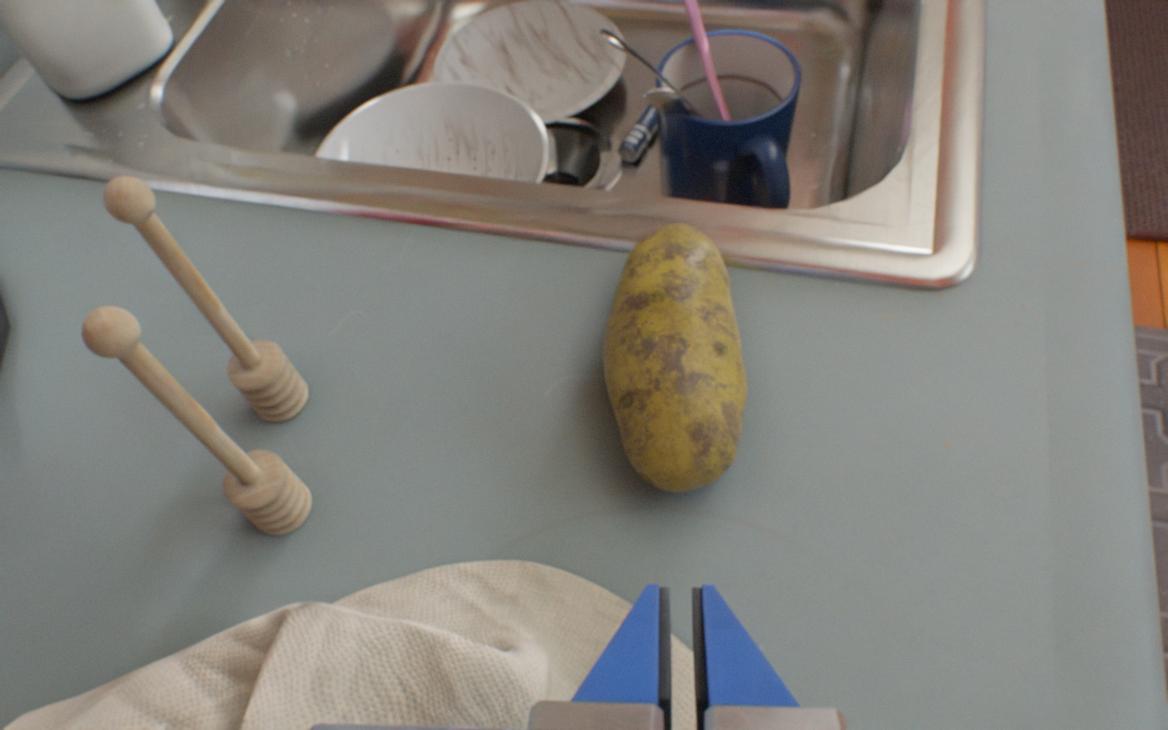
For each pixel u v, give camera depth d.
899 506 0.259
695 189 0.512
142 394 0.316
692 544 0.260
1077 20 0.366
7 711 0.257
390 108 0.554
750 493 0.267
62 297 0.347
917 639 0.238
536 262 0.329
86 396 0.318
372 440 0.294
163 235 0.229
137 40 0.407
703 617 0.156
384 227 0.348
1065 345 0.282
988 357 0.284
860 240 0.313
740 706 0.127
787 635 0.243
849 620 0.243
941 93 0.349
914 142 0.336
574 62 0.640
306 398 0.304
